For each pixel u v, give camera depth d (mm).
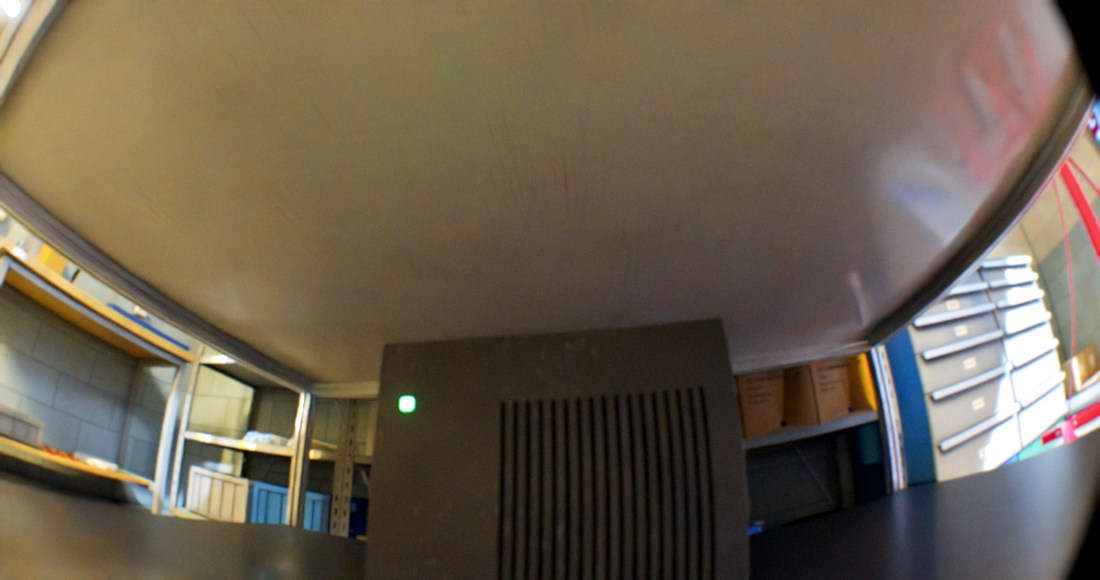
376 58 303
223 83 307
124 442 1616
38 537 210
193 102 320
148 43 245
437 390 340
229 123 353
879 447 1002
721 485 246
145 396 1887
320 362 1069
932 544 199
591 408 300
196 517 1335
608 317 752
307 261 603
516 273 621
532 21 270
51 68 222
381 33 281
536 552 262
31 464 1033
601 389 305
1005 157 195
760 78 279
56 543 226
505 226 518
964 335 747
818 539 480
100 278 574
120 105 300
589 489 274
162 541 442
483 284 655
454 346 355
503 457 301
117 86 277
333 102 344
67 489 1227
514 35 283
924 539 227
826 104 279
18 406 1032
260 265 615
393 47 294
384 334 861
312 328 849
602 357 316
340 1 251
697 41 263
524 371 328
